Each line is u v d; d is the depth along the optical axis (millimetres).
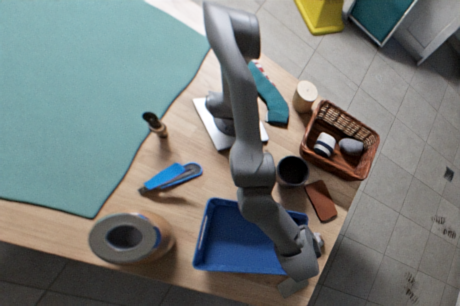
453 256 2577
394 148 2233
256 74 821
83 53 621
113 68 649
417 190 2356
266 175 456
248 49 405
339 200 979
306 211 906
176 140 714
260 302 810
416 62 2434
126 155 653
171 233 625
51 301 1129
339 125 962
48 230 579
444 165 2574
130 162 656
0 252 1061
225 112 668
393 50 2285
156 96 692
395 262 2175
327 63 1923
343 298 1895
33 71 576
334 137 973
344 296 1900
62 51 602
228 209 769
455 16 1921
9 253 1073
